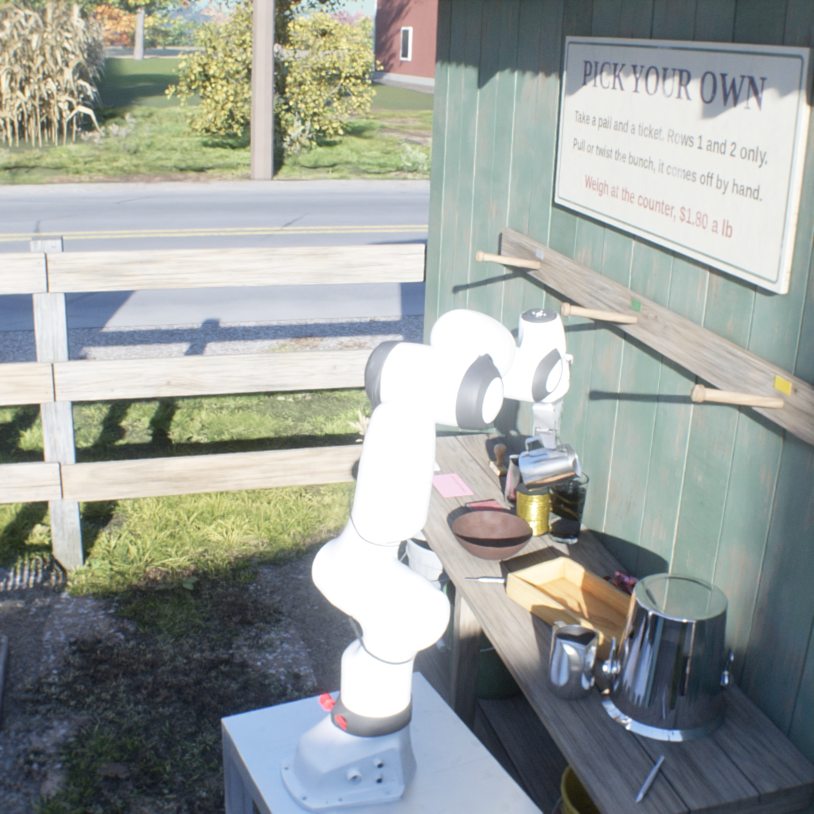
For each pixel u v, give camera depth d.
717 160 1.761
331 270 3.685
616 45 2.091
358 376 3.832
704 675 1.626
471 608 2.044
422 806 1.595
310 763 1.598
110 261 3.472
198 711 3.019
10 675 3.137
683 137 1.864
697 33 1.819
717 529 1.844
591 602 2.033
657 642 1.623
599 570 2.182
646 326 2.024
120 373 3.595
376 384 1.570
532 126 2.580
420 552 2.661
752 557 1.737
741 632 1.774
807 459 1.583
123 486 3.720
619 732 1.653
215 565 3.876
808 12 1.511
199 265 3.556
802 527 1.600
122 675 3.178
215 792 2.681
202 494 4.411
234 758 1.748
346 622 3.544
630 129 2.058
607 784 1.529
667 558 2.023
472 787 1.642
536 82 2.540
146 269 3.512
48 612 3.508
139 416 5.619
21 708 2.984
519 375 1.895
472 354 1.577
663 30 1.934
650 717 1.647
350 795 1.601
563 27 2.368
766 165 1.624
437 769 1.683
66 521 3.729
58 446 3.639
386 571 1.541
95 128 20.020
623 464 2.193
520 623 1.972
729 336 1.783
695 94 1.814
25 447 5.223
